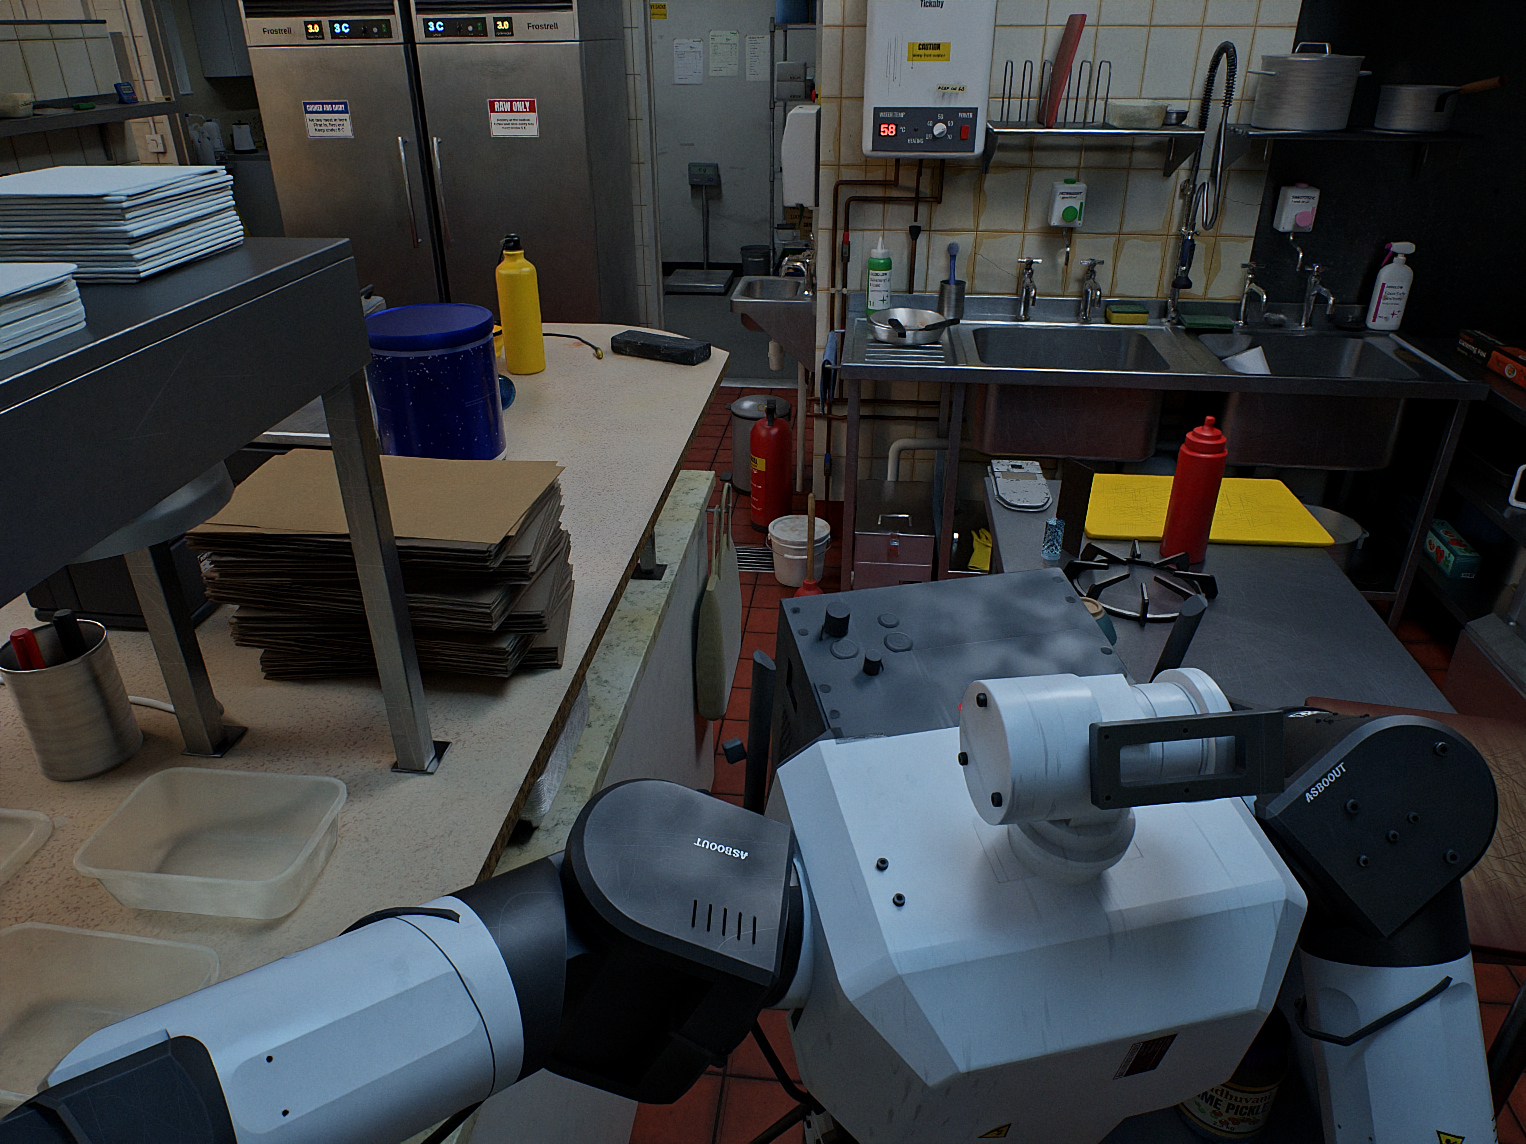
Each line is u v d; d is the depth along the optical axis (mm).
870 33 2923
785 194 3473
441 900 472
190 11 7800
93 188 578
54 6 5149
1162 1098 574
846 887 519
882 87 2980
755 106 7526
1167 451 3571
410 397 1222
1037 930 498
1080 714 453
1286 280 3375
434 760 917
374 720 976
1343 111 2890
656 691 1894
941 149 3035
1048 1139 611
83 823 850
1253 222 3304
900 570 3383
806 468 4625
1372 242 3289
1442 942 569
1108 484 2138
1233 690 1499
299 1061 387
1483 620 2424
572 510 1395
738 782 2718
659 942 468
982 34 2886
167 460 537
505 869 1247
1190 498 1790
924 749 579
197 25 7842
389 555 815
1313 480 3402
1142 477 2170
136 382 511
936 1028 483
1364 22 3012
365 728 965
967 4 2856
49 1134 329
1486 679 2345
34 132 3000
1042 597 682
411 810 863
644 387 1863
